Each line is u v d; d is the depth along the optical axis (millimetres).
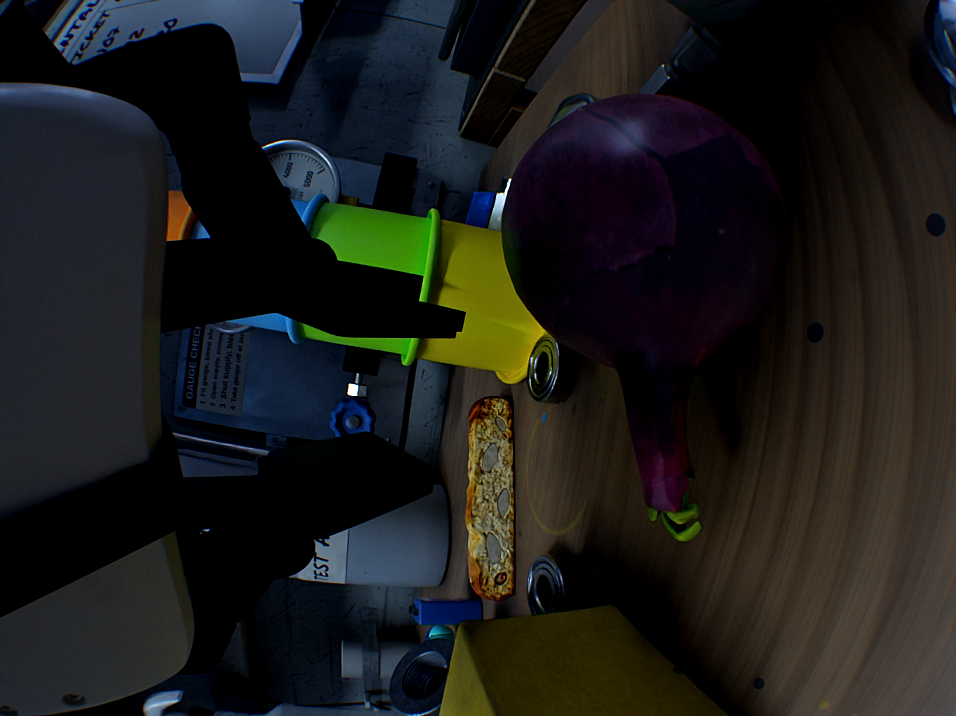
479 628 102
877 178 51
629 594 117
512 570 205
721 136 57
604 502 144
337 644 406
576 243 70
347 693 407
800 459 71
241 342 373
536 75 467
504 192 277
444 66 437
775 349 83
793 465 73
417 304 92
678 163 57
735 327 71
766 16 72
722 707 65
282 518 74
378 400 418
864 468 54
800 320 76
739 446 90
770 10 70
